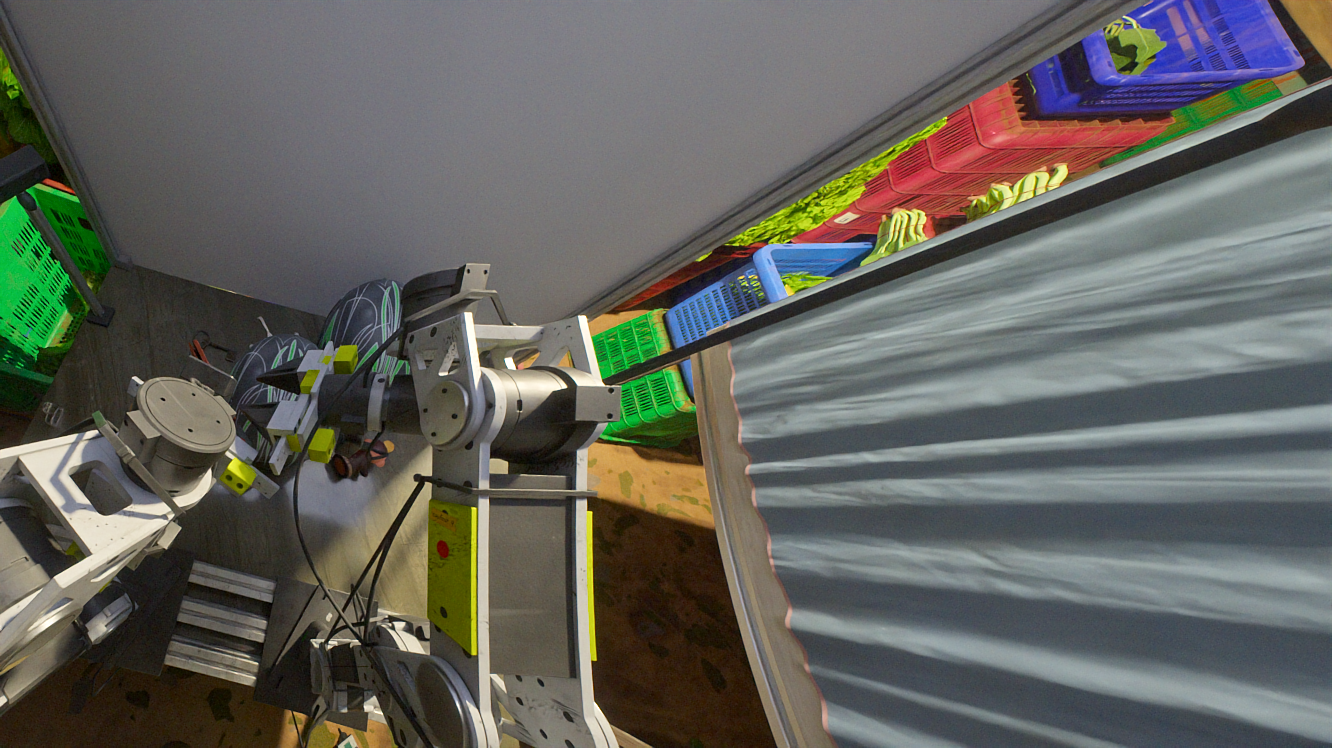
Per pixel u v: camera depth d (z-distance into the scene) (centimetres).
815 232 168.9
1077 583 57.8
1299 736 50.5
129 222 73.5
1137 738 54.5
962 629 61.8
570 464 17.0
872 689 64.9
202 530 66.5
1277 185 60.5
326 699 43.0
